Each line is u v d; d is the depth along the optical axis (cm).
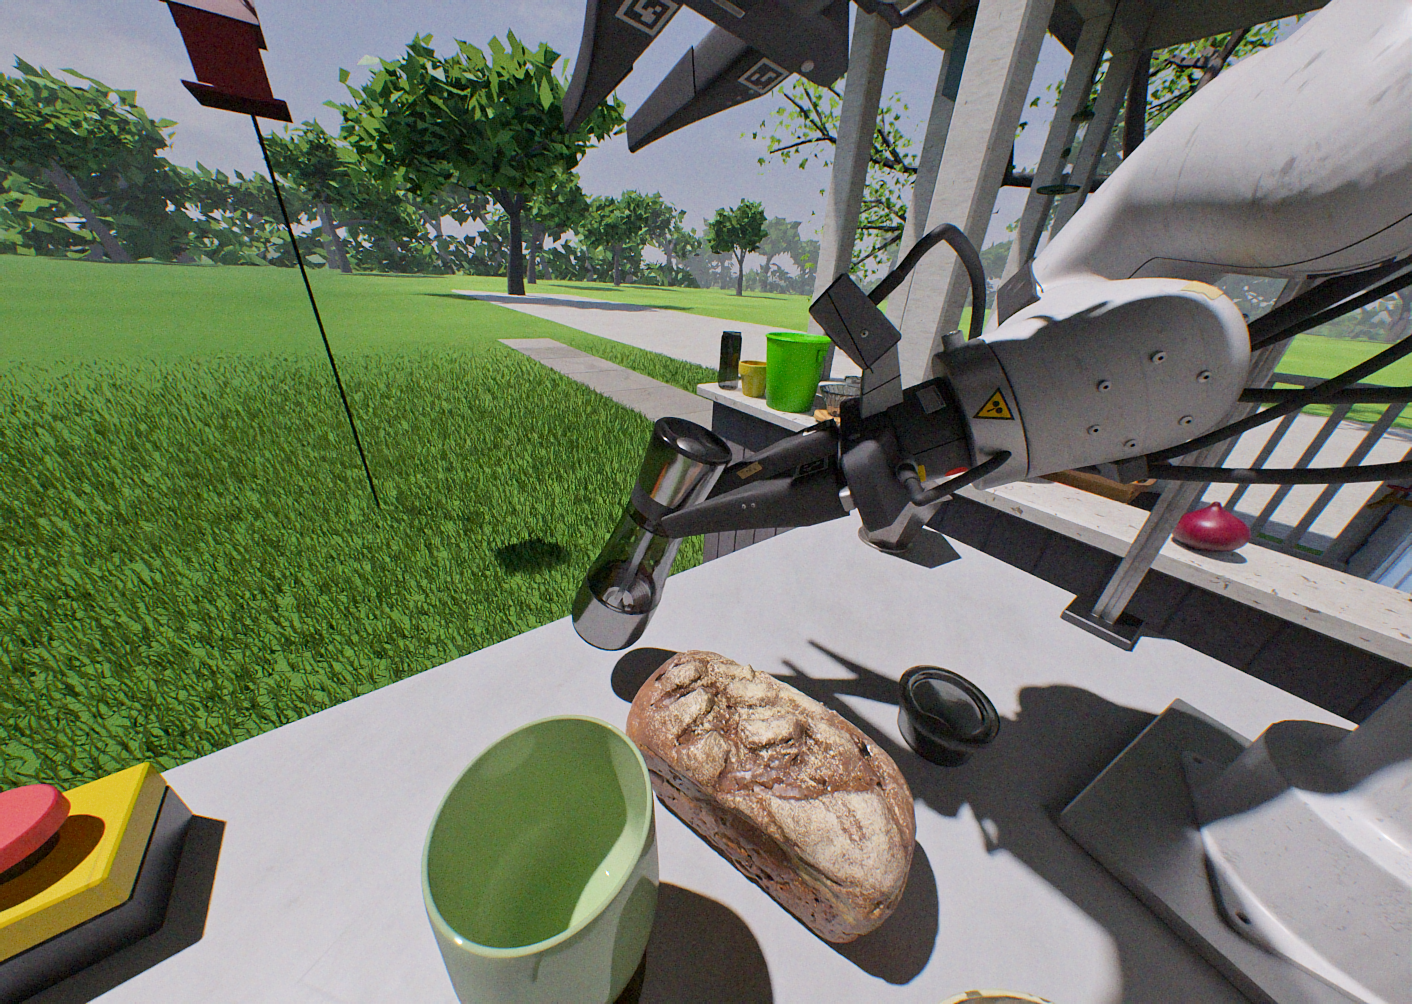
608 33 17.7
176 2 110.9
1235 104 16.1
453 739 32.2
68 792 22.9
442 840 15.8
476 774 17.4
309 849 25.7
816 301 20.7
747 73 20.4
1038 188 188.8
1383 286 18.0
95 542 168.8
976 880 26.3
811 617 46.4
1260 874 24.7
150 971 21.0
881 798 21.3
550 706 35.1
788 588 50.7
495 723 33.5
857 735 25.1
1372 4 13.4
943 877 26.4
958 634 45.4
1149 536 43.0
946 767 32.5
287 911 23.2
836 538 61.5
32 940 19.2
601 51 18.8
